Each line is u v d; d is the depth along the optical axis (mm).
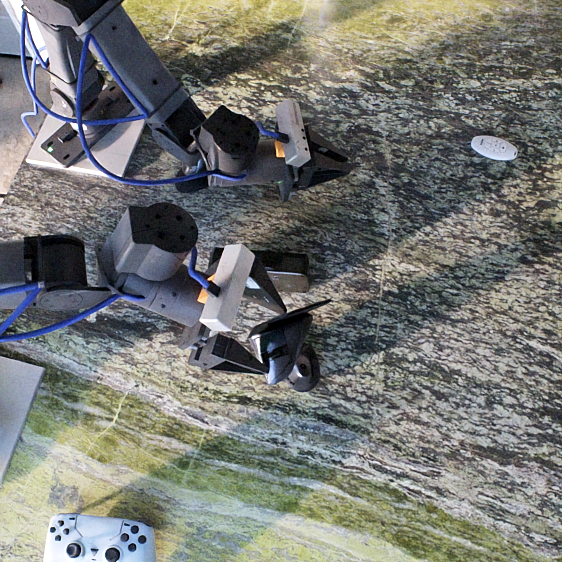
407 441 970
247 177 967
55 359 1065
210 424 1003
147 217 675
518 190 1127
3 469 986
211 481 967
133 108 1247
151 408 1020
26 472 992
